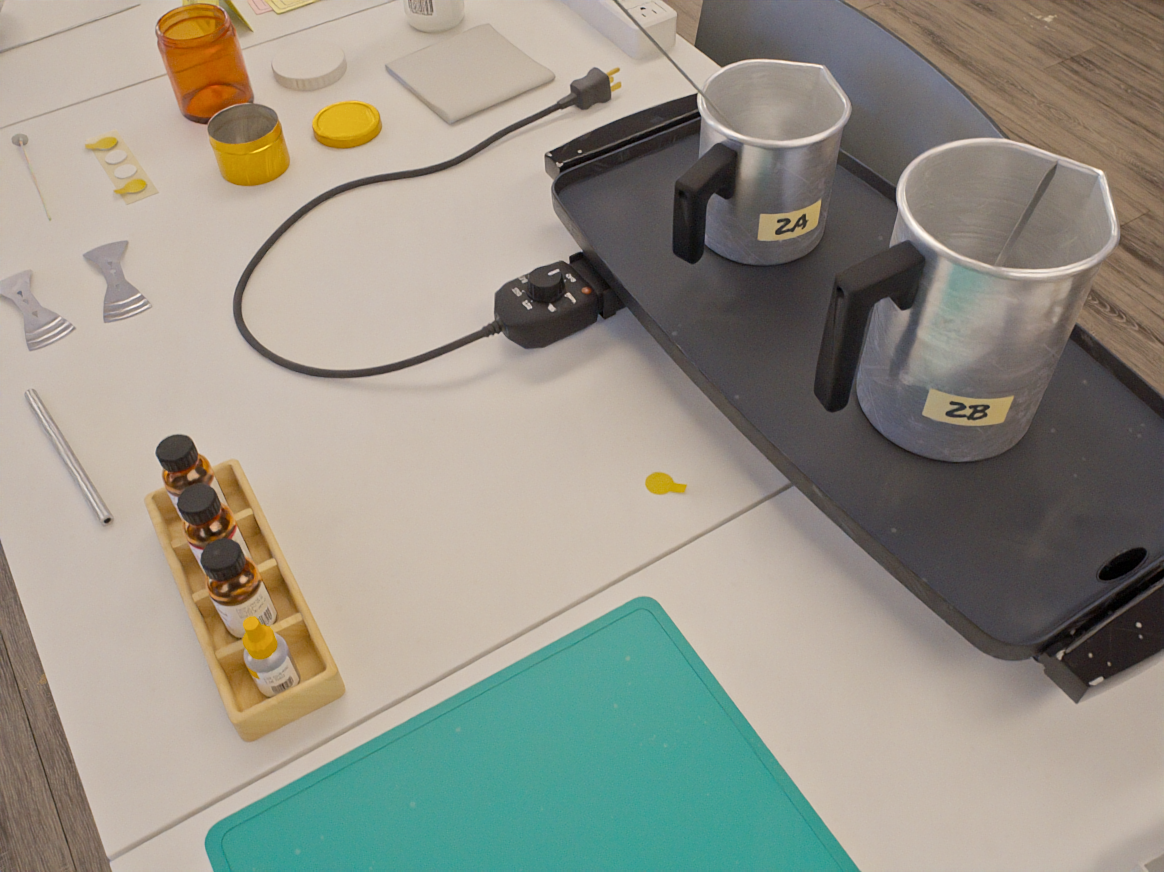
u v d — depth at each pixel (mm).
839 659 667
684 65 1091
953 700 648
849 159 885
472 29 1127
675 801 612
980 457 691
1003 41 2464
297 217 945
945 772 620
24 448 791
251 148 954
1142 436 706
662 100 1053
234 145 949
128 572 720
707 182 739
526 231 933
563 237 927
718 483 756
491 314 869
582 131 1023
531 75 1069
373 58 1114
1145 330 1871
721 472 762
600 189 884
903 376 663
